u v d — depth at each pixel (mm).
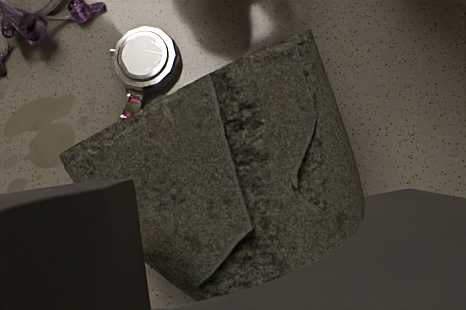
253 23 202
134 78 197
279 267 135
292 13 200
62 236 78
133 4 213
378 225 52
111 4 215
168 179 132
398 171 183
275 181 130
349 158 147
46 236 75
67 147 205
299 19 200
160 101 128
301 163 137
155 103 129
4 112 215
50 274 76
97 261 88
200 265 136
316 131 138
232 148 130
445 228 52
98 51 212
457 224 54
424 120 184
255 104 127
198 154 129
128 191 108
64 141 206
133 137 130
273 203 131
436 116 184
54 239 77
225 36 204
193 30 206
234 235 133
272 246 134
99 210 87
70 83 212
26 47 218
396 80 189
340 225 140
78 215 82
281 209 131
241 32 203
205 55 203
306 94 136
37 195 78
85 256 84
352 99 190
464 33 188
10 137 212
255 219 135
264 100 128
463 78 185
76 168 136
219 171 129
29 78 215
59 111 209
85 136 206
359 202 148
